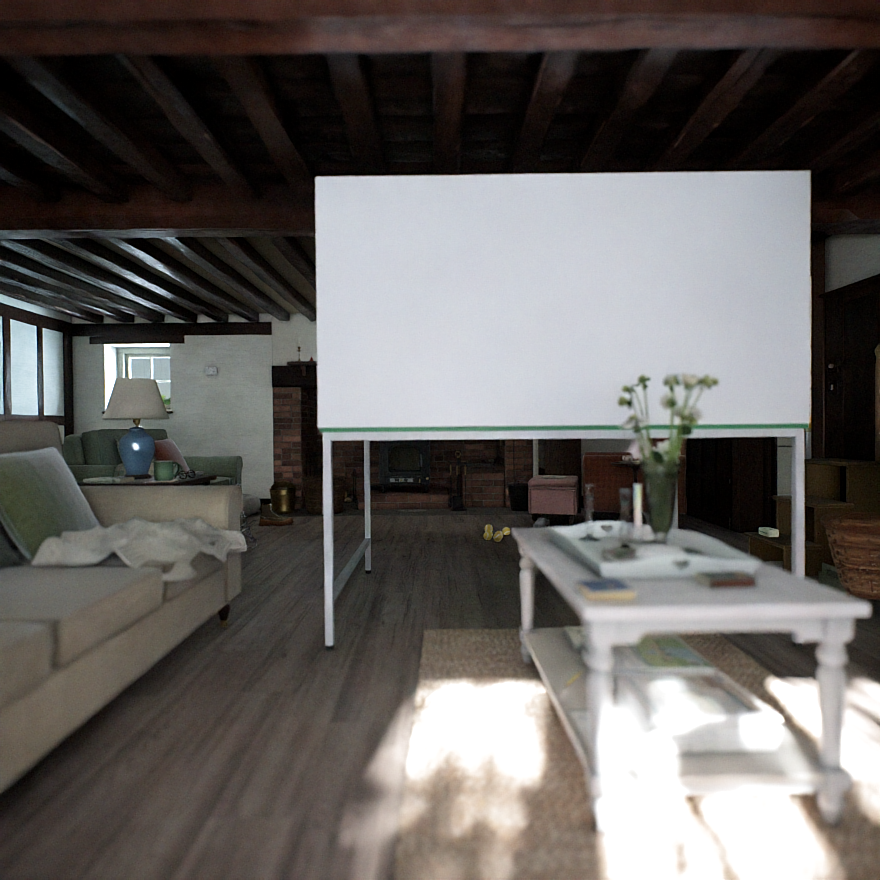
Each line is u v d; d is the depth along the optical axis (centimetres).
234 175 277.9
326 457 233.8
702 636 243.9
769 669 213.0
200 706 188.1
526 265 230.5
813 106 220.7
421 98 230.0
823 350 378.3
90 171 275.0
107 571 180.2
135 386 295.6
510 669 211.6
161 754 160.3
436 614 279.5
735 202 229.4
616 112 224.2
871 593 264.3
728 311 230.1
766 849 120.5
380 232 230.8
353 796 141.2
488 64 208.9
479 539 468.3
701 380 164.0
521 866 116.5
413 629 258.8
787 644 237.3
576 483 528.9
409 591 319.6
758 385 230.4
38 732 132.4
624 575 146.3
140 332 649.7
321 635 252.2
